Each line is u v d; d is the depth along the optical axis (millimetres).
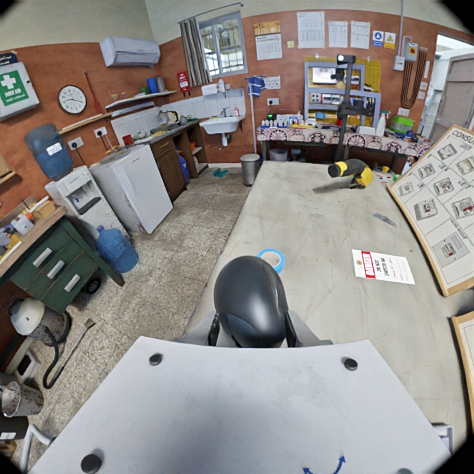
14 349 782
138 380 54
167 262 1485
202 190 2353
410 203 386
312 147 2141
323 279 317
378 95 1276
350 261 333
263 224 461
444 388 115
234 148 2556
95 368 843
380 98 1284
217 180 2516
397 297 250
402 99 1228
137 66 1562
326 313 267
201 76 1809
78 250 952
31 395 556
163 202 1873
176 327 1050
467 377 100
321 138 1463
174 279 1342
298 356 65
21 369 743
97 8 804
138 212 1554
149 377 56
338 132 1358
